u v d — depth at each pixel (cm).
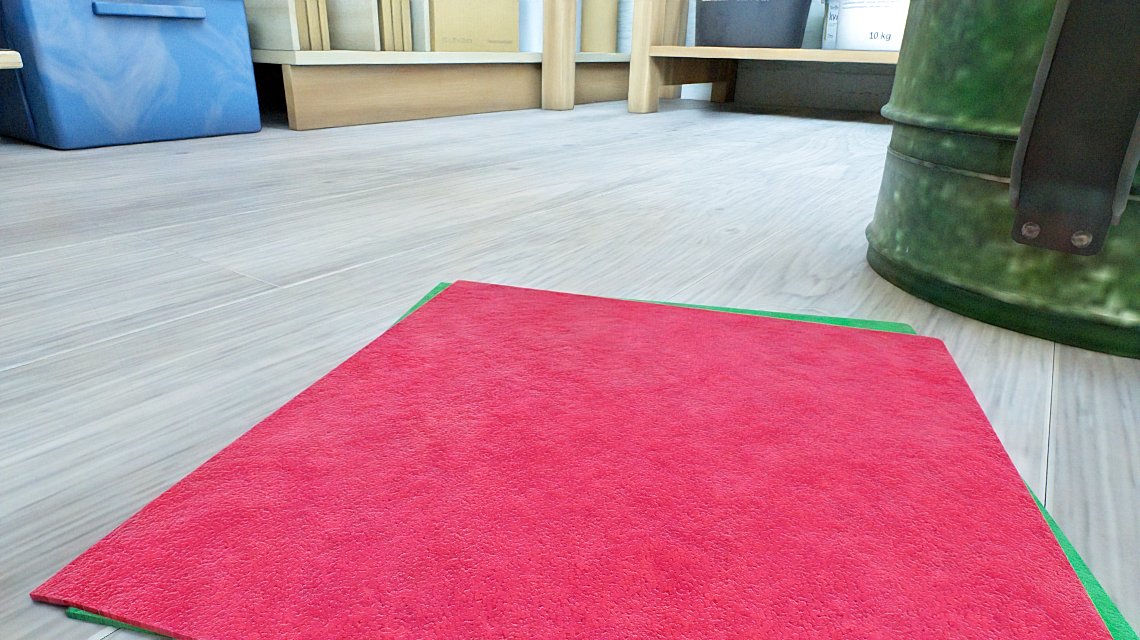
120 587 17.8
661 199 67.0
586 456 24.0
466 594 17.9
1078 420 28.1
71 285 40.3
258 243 49.5
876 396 28.7
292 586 18.0
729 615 17.4
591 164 85.7
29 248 47.0
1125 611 18.4
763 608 17.7
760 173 82.4
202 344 33.1
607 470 23.3
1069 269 34.4
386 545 19.6
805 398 28.4
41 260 44.6
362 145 96.6
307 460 23.4
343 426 25.5
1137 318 33.2
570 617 17.3
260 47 108.0
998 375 31.9
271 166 79.2
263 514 20.7
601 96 178.9
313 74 109.0
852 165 89.8
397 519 20.6
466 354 31.7
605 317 36.4
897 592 18.3
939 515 21.4
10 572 18.8
